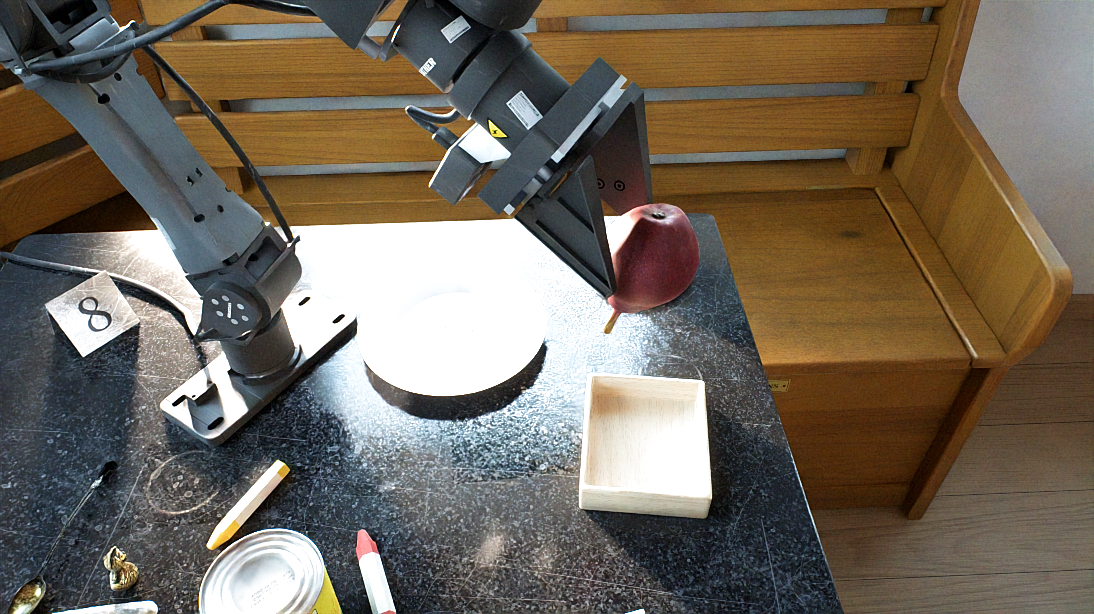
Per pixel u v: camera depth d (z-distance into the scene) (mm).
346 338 803
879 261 1315
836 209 1418
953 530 1482
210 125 1352
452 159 525
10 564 627
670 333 807
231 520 639
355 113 1353
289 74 1309
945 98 1320
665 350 790
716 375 766
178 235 637
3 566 626
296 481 681
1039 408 1689
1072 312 1865
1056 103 1494
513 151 494
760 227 1381
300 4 470
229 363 745
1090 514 1506
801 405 1303
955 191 1290
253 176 663
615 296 528
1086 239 1728
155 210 626
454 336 796
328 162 1401
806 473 1437
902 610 1372
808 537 641
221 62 1293
